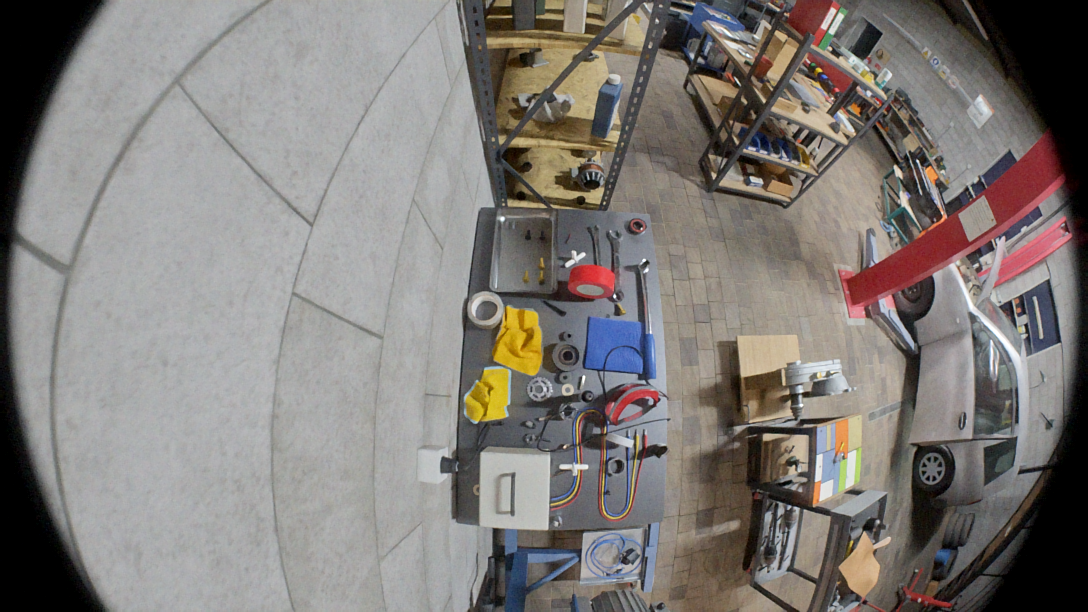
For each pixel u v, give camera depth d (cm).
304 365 23.9
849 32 263.7
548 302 91.0
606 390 84.1
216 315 13.4
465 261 89.4
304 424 22.9
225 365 14.1
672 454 155.2
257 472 15.3
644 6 61.3
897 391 159.6
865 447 146.8
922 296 147.8
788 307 184.5
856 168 251.7
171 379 9.0
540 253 96.7
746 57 160.3
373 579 27.6
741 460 152.3
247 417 15.6
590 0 73.8
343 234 30.1
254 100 13.0
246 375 16.2
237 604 7.0
